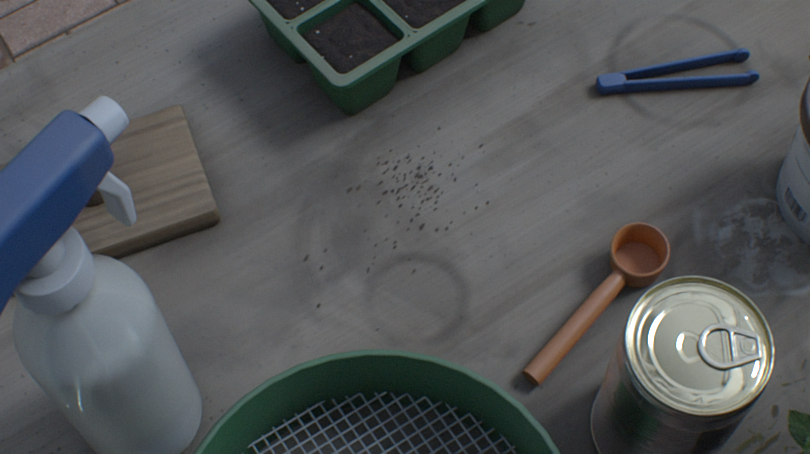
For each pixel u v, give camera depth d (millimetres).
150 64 718
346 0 673
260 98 700
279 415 559
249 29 732
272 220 652
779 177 645
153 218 634
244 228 650
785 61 708
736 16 730
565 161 669
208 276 633
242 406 518
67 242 432
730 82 693
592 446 574
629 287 623
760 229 641
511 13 725
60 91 709
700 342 484
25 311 452
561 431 579
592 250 636
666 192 656
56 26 1876
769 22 727
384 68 663
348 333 612
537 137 679
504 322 613
